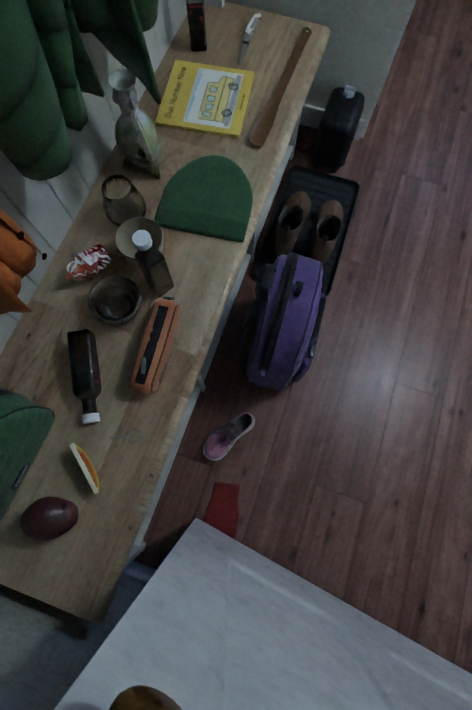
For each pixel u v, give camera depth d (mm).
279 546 1093
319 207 1381
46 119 489
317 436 1181
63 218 830
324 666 555
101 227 862
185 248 847
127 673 318
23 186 693
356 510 1120
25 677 523
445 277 1335
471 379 1231
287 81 980
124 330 792
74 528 685
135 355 777
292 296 860
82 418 714
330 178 1439
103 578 662
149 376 710
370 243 1373
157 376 721
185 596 530
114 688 294
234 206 867
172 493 1134
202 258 840
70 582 661
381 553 1088
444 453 1166
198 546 815
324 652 609
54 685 527
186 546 768
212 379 1232
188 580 594
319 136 1327
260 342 905
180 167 909
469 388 1223
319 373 1237
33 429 662
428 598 1056
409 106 1553
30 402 704
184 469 1153
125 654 341
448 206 1417
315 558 1084
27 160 532
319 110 1442
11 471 646
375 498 1130
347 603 1053
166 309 746
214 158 906
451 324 1285
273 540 1098
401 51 1640
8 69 400
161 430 734
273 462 1159
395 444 1174
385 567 1078
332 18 1161
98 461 718
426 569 1076
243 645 493
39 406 675
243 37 1013
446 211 1411
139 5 638
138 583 970
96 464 716
